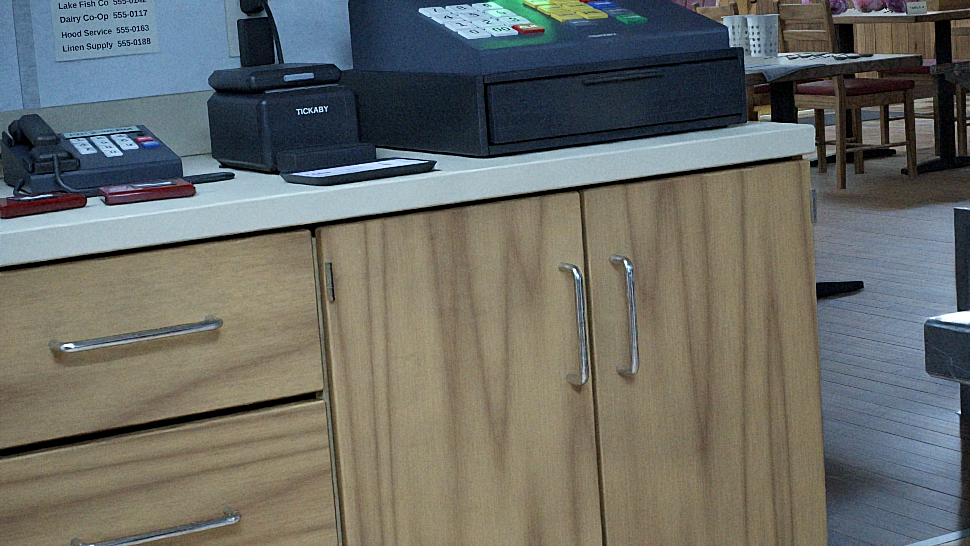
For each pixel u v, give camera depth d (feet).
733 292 8.460
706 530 8.516
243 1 9.318
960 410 15.693
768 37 22.041
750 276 8.495
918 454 14.489
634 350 8.080
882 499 13.405
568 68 8.255
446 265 7.772
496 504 7.991
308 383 7.533
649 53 8.493
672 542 8.435
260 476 7.475
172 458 7.296
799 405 8.695
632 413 8.269
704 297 8.389
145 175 8.125
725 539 8.571
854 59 20.439
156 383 7.236
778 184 8.519
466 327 7.843
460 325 7.829
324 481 7.607
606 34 8.442
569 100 8.226
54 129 8.932
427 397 7.789
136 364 7.192
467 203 9.992
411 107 8.585
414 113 8.568
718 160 8.322
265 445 7.472
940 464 14.170
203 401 7.333
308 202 7.430
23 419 7.007
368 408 7.668
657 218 8.233
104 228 7.056
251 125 8.124
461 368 7.851
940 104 31.075
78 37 9.008
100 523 7.185
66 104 9.025
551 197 7.978
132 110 9.101
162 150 8.311
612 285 8.158
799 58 21.269
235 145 8.308
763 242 8.511
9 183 8.432
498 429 7.961
